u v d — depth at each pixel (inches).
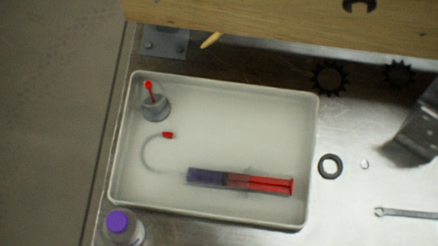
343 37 29.68
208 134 33.49
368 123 33.79
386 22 27.73
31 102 71.98
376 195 32.57
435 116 28.15
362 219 32.18
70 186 68.92
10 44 74.26
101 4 75.88
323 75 34.66
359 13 27.31
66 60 73.60
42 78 72.90
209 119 33.76
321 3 26.95
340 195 32.57
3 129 70.98
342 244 31.79
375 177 32.86
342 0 26.46
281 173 32.82
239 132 33.52
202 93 34.22
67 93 72.31
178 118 33.78
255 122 33.70
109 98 72.19
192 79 33.46
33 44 74.25
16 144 70.43
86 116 71.44
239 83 33.25
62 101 72.01
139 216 32.26
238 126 33.63
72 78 72.89
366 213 32.27
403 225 32.08
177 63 34.91
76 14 75.47
